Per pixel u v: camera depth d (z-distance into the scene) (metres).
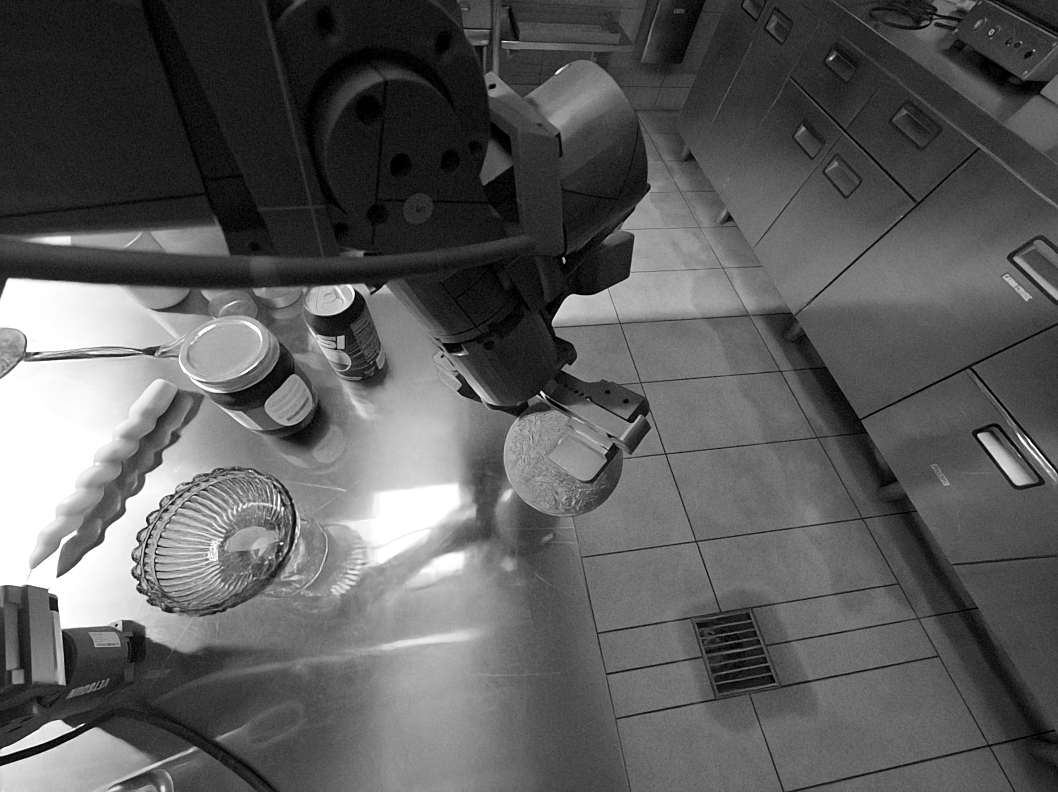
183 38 0.065
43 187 0.073
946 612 1.220
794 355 1.685
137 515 0.384
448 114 0.090
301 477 0.413
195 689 0.322
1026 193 0.929
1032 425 0.951
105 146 0.073
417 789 0.302
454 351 0.192
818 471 1.424
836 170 1.386
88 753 0.299
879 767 1.021
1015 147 0.927
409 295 0.159
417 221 0.107
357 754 0.310
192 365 0.325
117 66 0.066
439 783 0.305
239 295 0.512
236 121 0.076
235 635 0.342
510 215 0.142
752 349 1.685
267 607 0.354
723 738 1.028
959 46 1.165
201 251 0.559
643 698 1.058
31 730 0.254
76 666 0.280
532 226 0.126
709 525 1.300
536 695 0.336
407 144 0.090
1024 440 0.967
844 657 1.139
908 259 1.177
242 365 0.328
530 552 0.392
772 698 1.078
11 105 0.063
